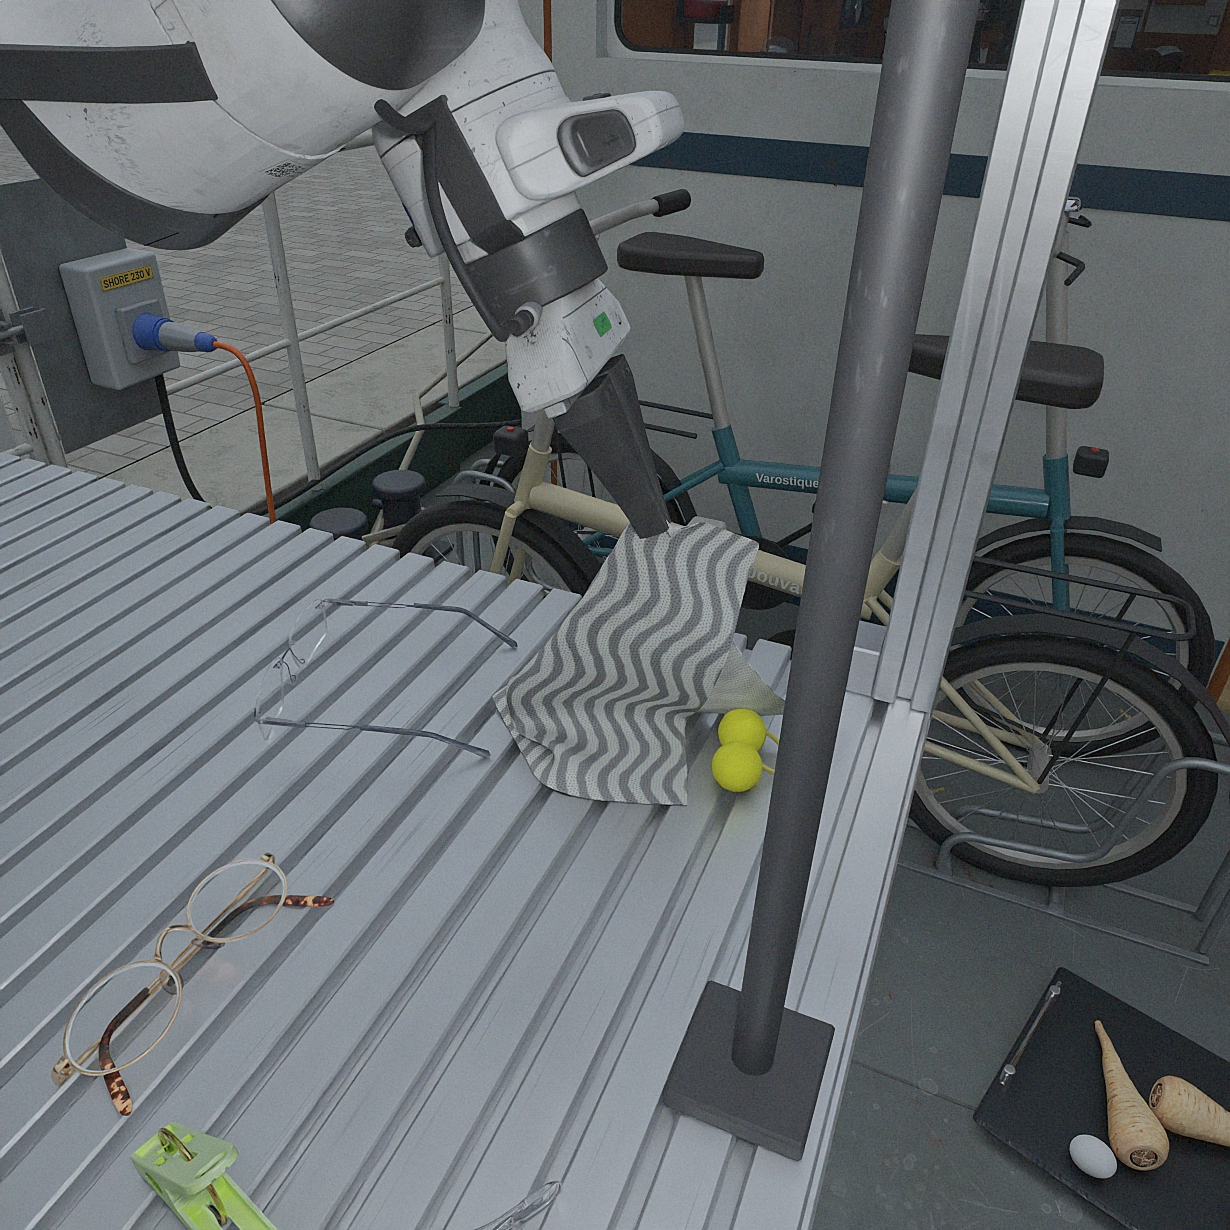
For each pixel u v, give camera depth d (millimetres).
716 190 1967
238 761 577
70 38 336
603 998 448
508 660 670
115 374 1683
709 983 442
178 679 644
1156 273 1727
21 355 1596
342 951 466
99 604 716
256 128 341
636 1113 402
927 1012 1434
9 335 1543
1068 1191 1224
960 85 206
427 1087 422
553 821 542
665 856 522
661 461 1977
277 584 746
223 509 849
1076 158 447
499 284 438
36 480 888
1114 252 1737
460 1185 388
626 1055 424
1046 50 432
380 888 499
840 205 1885
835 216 1899
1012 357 501
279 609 723
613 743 596
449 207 413
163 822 534
